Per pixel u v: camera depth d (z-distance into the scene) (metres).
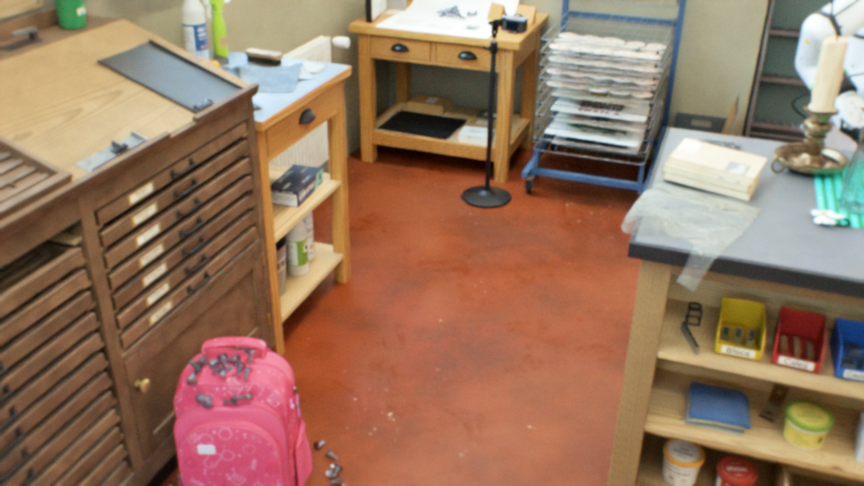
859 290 1.743
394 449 2.575
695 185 2.125
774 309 2.146
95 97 2.122
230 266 2.512
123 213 2.113
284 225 2.886
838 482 2.269
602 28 4.016
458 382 2.873
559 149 4.783
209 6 3.007
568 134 4.095
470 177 4.415
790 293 1.841
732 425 2.098
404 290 3.401
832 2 2.211
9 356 1.740
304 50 3.783
